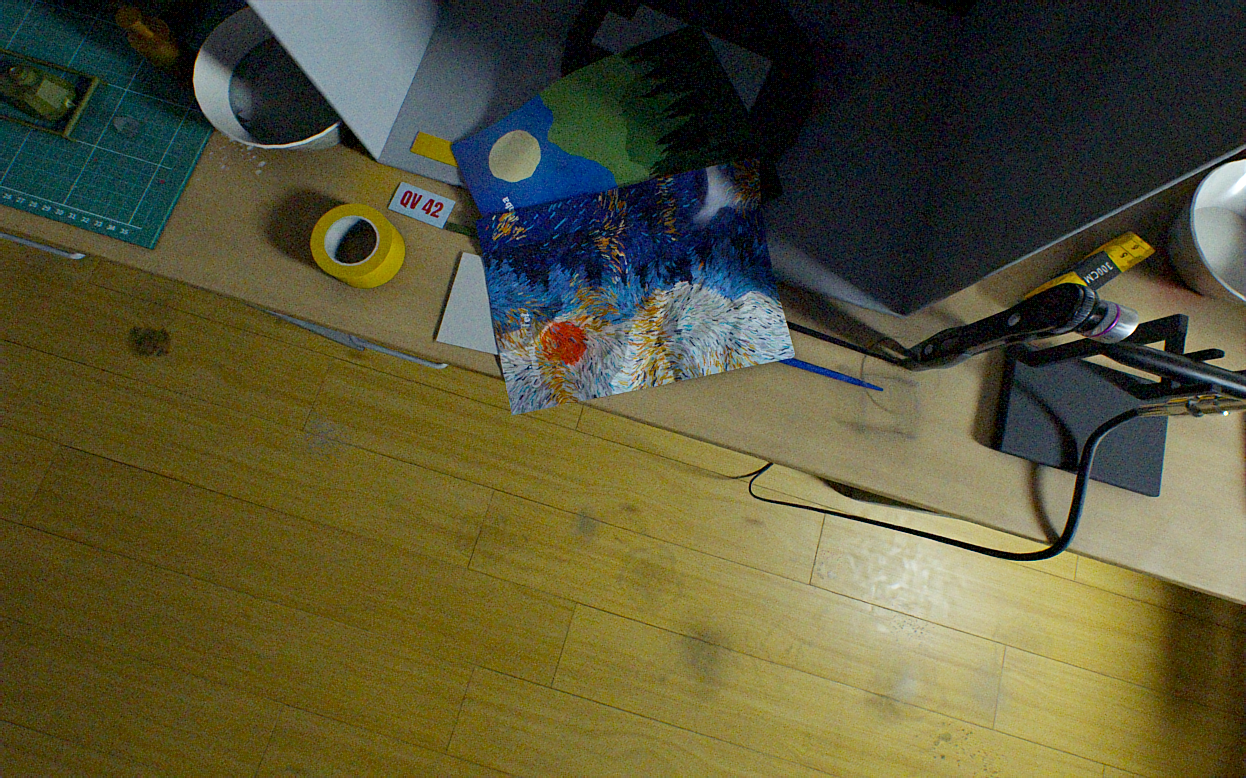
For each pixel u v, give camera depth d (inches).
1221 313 13.07
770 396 12.23
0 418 40.06
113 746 36.53
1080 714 39.51
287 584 38.83
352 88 11.04
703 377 12.24
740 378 12.27
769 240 12.70
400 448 40.90
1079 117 8.35
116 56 12.94
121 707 36.97
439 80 13.10
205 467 40.04
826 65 13.63
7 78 11.97
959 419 12.31
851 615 40.08
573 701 38.23
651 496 41.03
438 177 12.65
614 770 37.54
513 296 12.29
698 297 12.35
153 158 12.51
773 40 12.72
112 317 41.76
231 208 12.49
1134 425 12.14
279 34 8.95
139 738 36.68
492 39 13.36
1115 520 12.05
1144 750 39.25
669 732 38.13
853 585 40.48
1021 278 13.01
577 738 37.81
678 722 38.27
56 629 37.67
